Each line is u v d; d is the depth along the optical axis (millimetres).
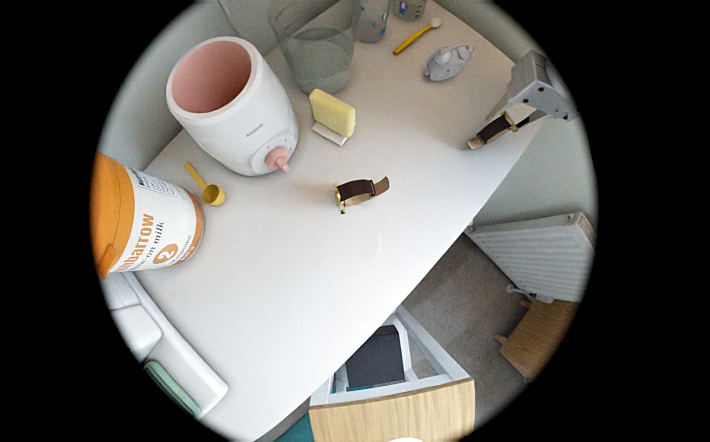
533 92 206
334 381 1063
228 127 212
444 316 1111
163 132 345
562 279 665
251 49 208
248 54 209
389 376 840
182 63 208
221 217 329
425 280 1138
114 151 287
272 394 292
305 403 1044
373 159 343
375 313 310
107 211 167
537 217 676
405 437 392
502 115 288
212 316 308
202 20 258
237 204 332
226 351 301
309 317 309
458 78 365
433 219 329
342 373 934
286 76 364
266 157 280
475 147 338
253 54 207
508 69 370
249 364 298
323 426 397
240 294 313
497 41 390
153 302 300
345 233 326
